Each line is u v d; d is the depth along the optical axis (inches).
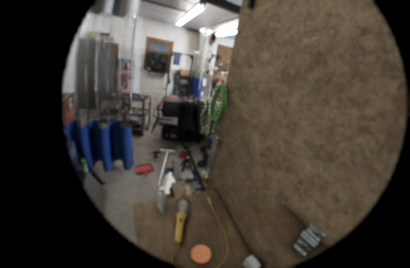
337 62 17.07
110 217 52.74
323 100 18.52
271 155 25.81
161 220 30.99
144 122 125.80
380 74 13.13
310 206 18.80
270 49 27.17
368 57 14.11
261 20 29.60
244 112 33.37
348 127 15.77
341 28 16.53
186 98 117.83
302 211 19.73
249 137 31.41
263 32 28.98
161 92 206.42
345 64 16.26
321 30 18.81
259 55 29.79
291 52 23.11
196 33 204.11
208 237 29.86
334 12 17.17
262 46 29.11
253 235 28.32
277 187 24.15
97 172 73.68
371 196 12.71
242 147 33.44
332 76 17.60
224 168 40.25
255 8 31.43
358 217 13.30
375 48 13.44
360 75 14.86
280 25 25.18
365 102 14.38
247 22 33.88
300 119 21.31
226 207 38.43
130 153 78.91
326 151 17.78
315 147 19.09
